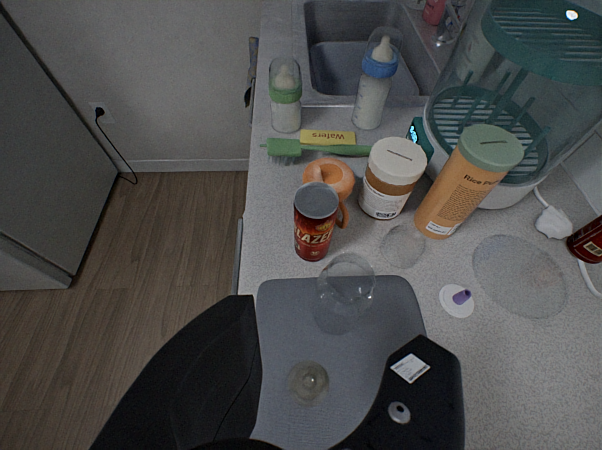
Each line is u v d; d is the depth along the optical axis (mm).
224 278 1354
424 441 76
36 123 1118
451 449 74
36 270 1104
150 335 1207
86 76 1218
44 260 1153
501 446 312
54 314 1240
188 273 1362
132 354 1165
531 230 467
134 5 1017
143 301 1283
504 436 317
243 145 1578
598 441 317
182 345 107
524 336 376
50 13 1024
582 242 422
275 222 459
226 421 125
